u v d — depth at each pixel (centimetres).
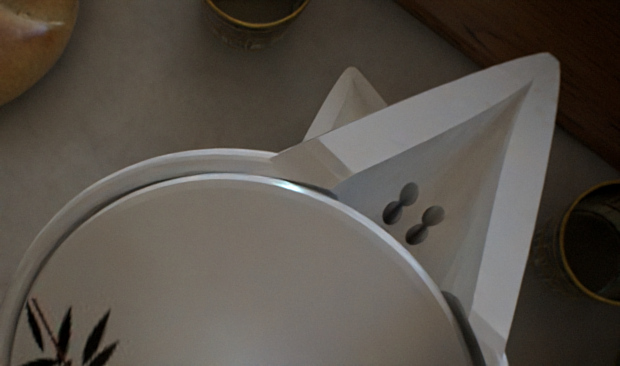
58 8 53.8
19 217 56.1
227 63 57.0
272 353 21.5
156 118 56.7
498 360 20.3
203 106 56.8
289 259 21.4
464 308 20.8
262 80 57.1
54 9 53.7
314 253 21.3
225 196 21.6
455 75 57.5
